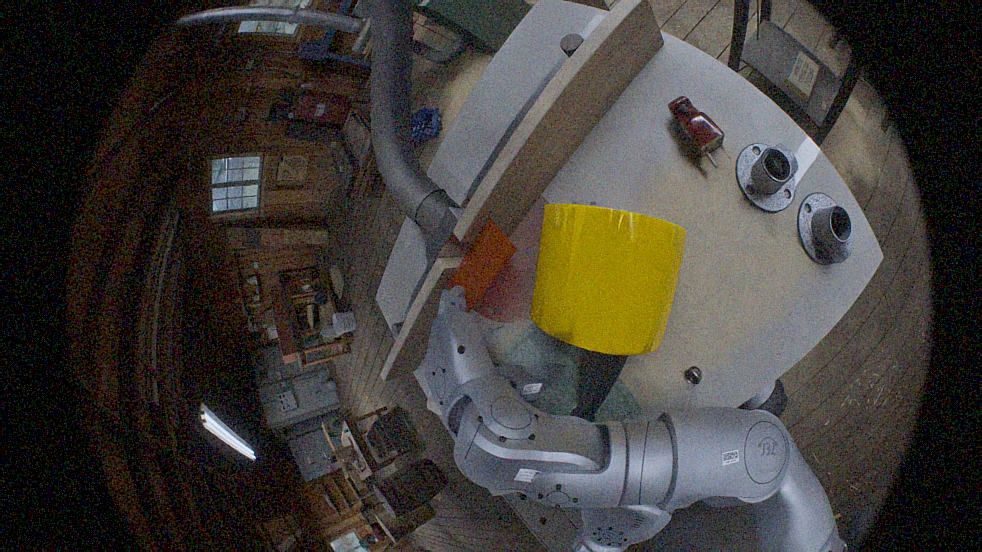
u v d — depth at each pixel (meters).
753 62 0.353
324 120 2.279
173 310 1.430
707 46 0.534
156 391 0.751
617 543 0.171
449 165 0.427
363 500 5.559
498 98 0.336
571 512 1.229
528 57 0.286
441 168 0.442
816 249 0.122
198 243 2.252
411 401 2.645
